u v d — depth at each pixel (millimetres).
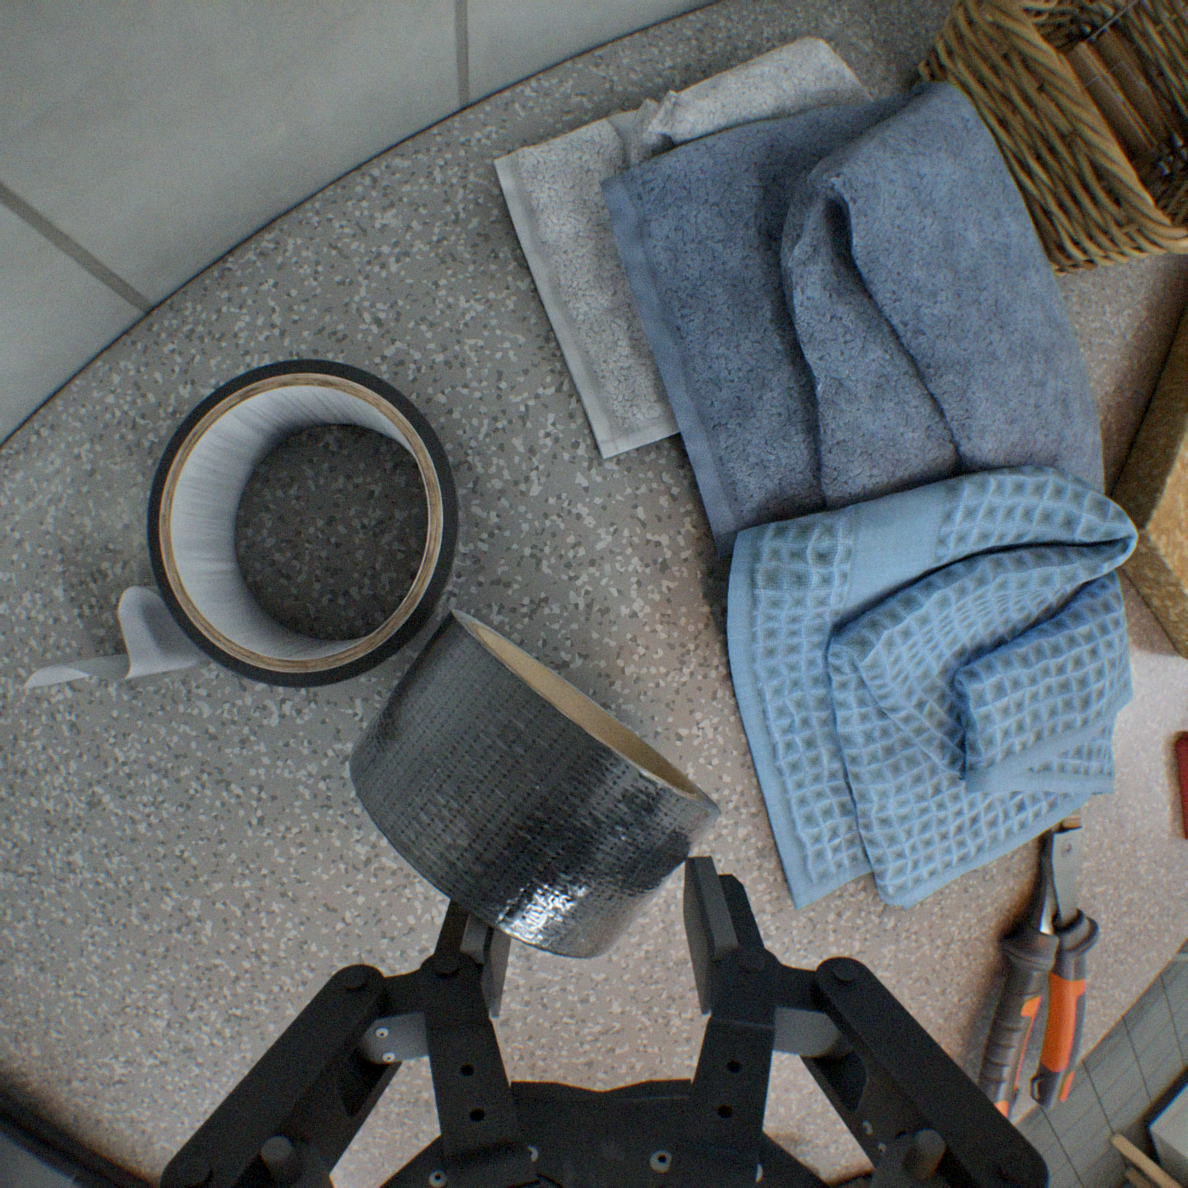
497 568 221
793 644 221
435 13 159
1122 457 260
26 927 198
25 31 85
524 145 216
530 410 220
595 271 213
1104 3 224
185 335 203
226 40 124
